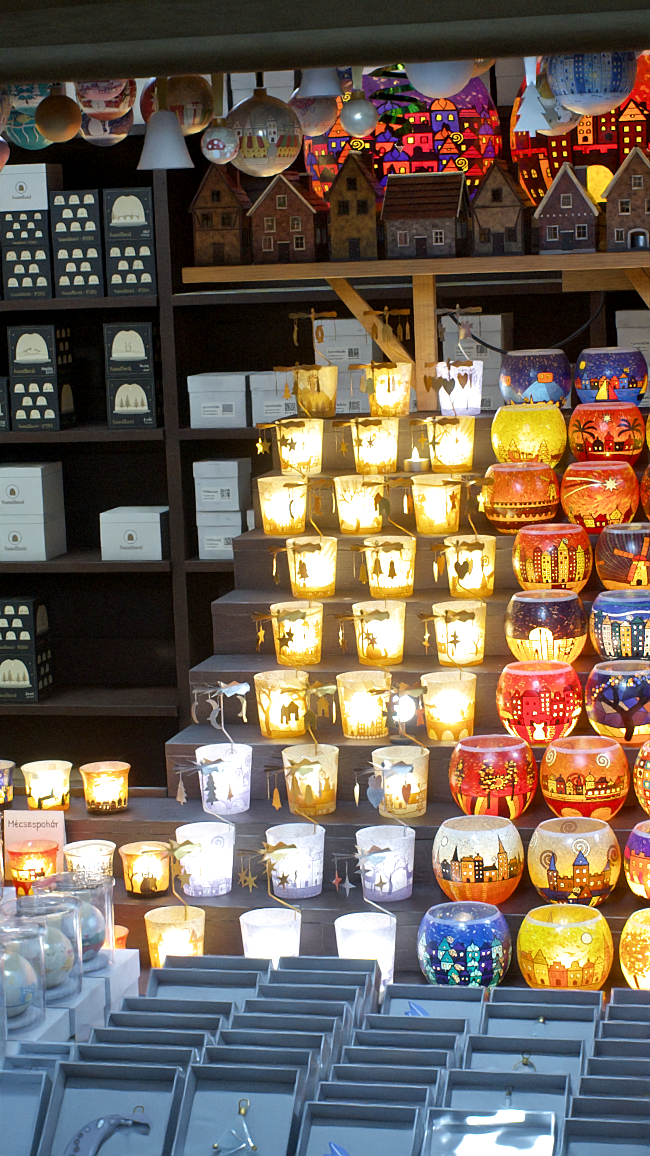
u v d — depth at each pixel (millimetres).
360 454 3616
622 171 3407
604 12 1687
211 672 3300
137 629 5304
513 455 3540
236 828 3068
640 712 3061
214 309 5161
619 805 2994
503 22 1699
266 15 1741
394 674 3241
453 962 2781
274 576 3512
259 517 3629
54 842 3075
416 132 3563
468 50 1706
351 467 3710
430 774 3125
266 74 4821
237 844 3072
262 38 1738
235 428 4928
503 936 2801
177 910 2948
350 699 3166
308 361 5130
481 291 4772
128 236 4947
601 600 3196
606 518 3401
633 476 3419
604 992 2808
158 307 5188
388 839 2930
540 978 2769
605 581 3310
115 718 5346
